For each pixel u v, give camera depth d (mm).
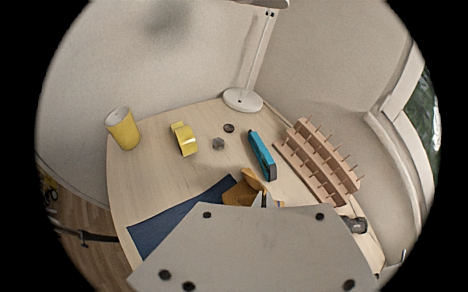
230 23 287
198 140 328
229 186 267
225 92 477
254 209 81
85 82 126
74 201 355
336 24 180
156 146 285
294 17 273
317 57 302
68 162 157
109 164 209
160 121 340
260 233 57
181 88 388
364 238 192
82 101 146
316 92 365
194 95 445
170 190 229
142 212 180
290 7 254
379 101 227
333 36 215
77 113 145
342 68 250
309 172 321
